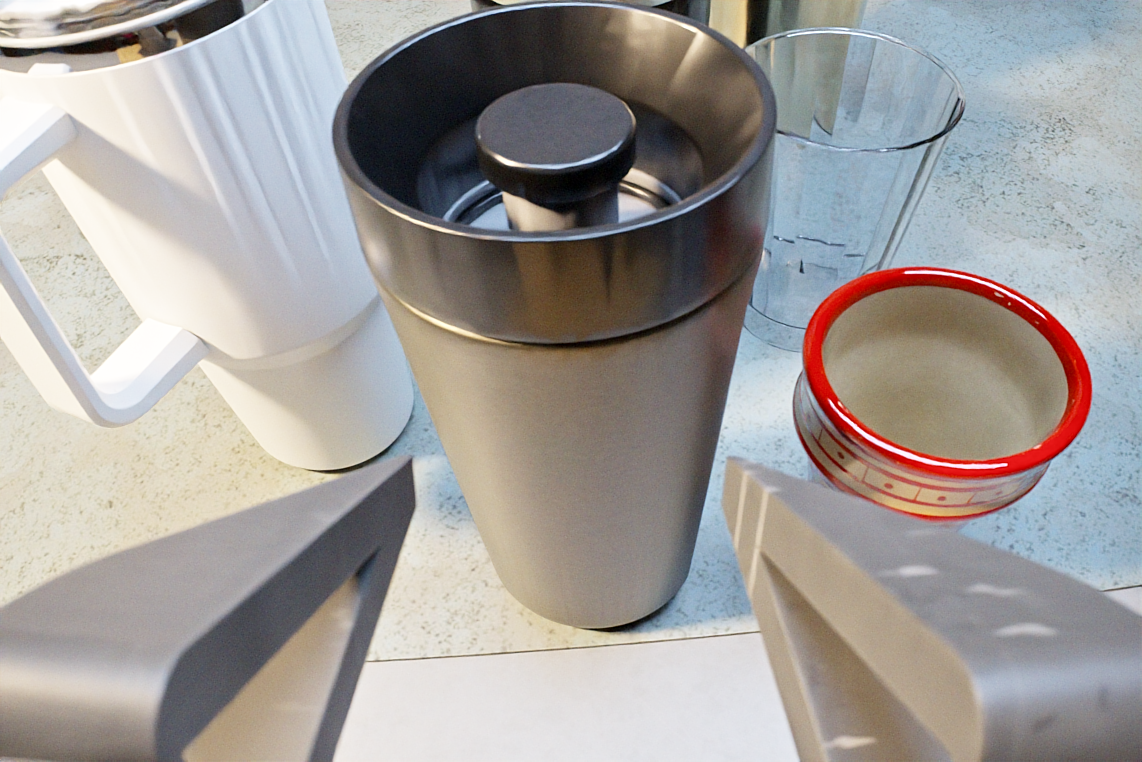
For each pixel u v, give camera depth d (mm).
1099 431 371
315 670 113
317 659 114
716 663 328
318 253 273
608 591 292
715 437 243
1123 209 450
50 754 69
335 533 109
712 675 325
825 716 107
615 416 200
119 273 270
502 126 181
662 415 207
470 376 193
